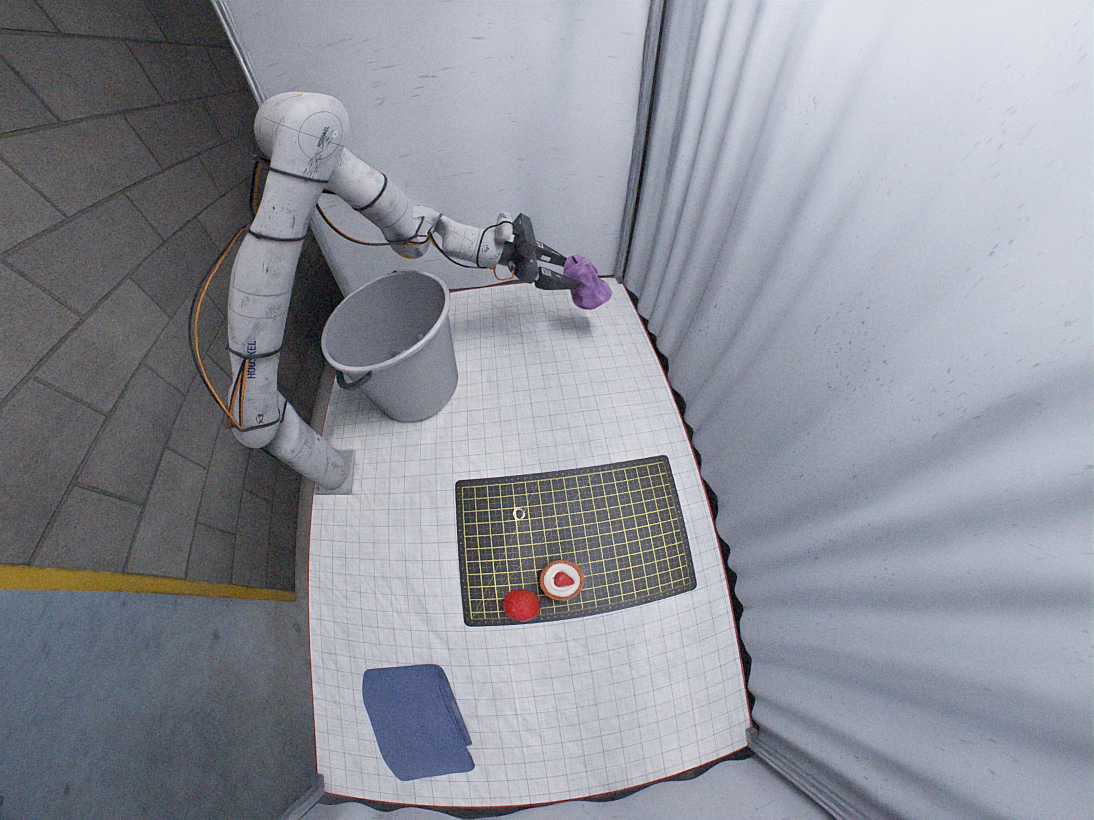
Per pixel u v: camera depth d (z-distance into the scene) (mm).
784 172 268
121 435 424
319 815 215
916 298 152
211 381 801
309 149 206
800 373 329
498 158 630
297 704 734
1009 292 84
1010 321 85
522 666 437
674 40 333
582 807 261
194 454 682
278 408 415
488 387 760
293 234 264
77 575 256
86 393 341
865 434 227
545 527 584
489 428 702
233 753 548
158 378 559
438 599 506
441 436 693
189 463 653
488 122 542
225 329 882
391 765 281
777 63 199
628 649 447
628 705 382
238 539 802
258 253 241
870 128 140
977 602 97
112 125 303
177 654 725
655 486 619
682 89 389
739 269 430
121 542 370
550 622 485
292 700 740
